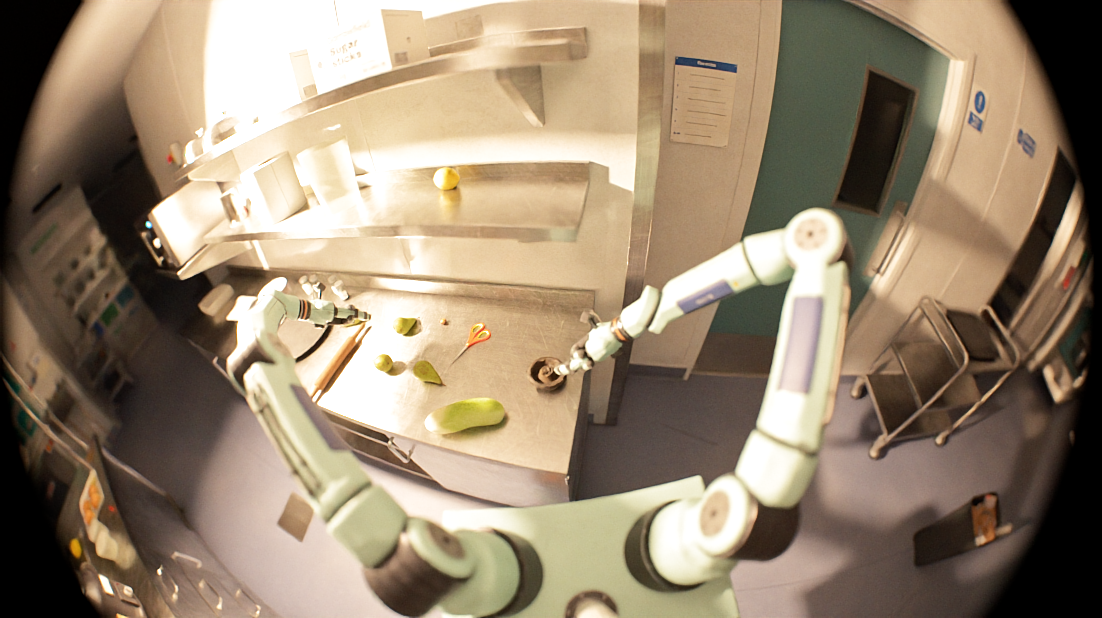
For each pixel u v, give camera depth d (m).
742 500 0.299
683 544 0.350
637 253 0.930
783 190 1.052
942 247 0.819
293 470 0.299
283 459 0.305
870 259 1.092
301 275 1.349
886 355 1.347
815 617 0.679
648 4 0.490
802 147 0.915
